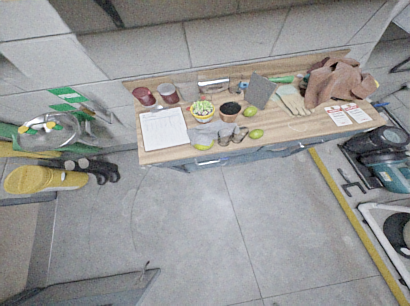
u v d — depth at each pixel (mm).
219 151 598
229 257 1181
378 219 1148
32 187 1040
